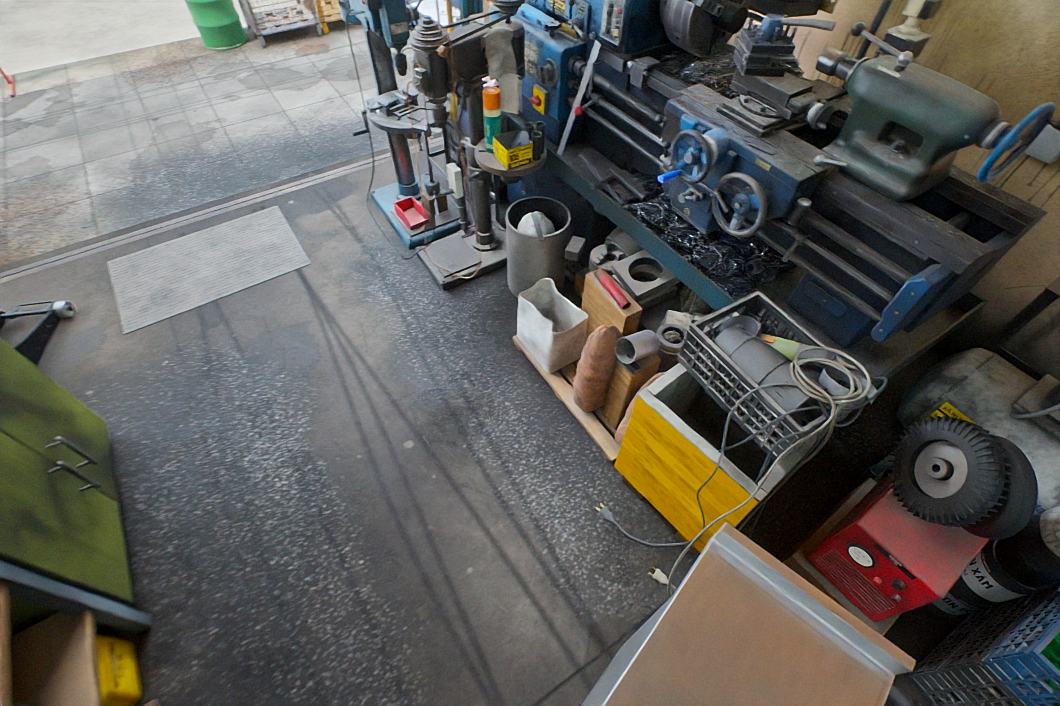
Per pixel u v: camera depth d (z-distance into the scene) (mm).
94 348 2178
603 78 1813
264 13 4220
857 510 1416
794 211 1347
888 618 1394
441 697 1432
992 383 1438
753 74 1398
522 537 1707
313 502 1773
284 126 3310
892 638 1533
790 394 1183
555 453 1898
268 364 2135
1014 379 1436
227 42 3981
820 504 1788
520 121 2328
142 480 1816
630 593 1604
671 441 1395
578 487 1818
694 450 1329
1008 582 1327
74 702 1188
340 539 1697
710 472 1323
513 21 1902
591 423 1937
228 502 1770
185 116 3377
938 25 1740
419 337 2234
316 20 4096
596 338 1615
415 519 1741
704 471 1343
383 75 2257
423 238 2580
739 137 1400
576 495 1799
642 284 1938
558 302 2111
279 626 1536
